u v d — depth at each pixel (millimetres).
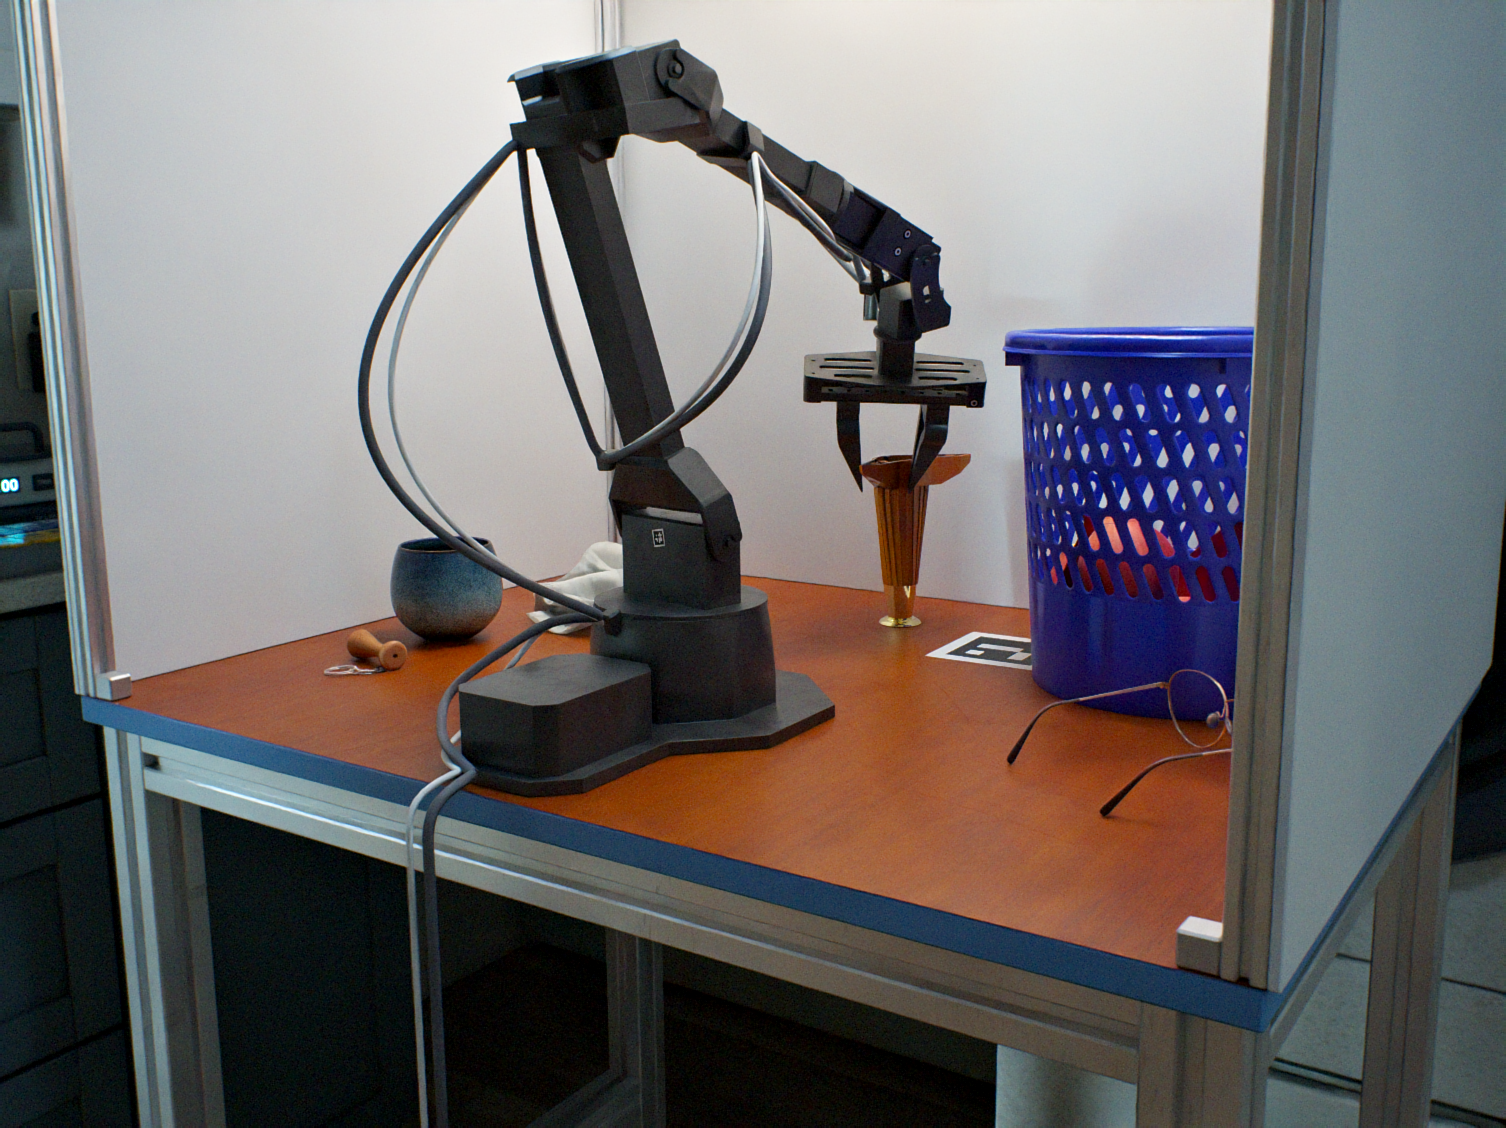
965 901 708
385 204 1295
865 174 1380
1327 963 775
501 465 1450
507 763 877
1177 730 980
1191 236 1219
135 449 1113
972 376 1192
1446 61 731
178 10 1109
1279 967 610
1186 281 1228
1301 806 611
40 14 1001
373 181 1282
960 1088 2041
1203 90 1196
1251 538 589
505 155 907
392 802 913
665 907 823
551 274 1485
